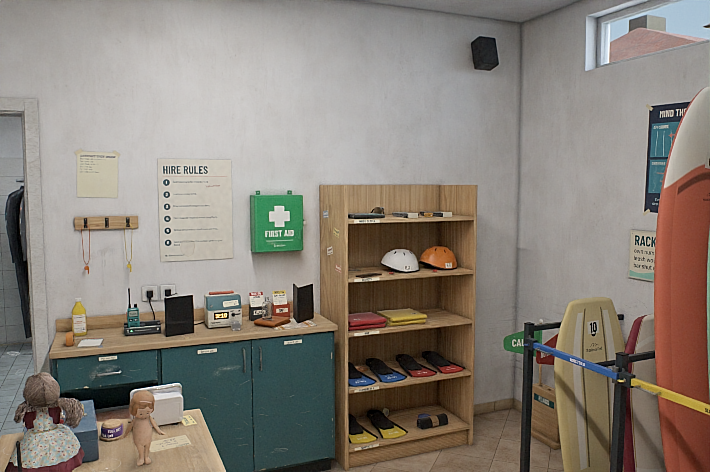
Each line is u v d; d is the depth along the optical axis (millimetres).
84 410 1778
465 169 4130
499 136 4221
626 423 2760
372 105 3814
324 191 3628
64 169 3139
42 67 3057
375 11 3770
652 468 2803
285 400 3276
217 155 3453
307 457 3356
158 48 3277
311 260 3735
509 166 4275
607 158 3536
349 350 3878
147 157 3301
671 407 2525
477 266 4235
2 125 6042
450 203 3930
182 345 3019
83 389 2874
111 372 2903
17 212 5719
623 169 3428
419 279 4043
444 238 4016
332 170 3742
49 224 3131
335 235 3477
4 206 6110
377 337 3952
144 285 3350
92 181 3197
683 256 2528
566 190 3869
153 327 3147
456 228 3873
